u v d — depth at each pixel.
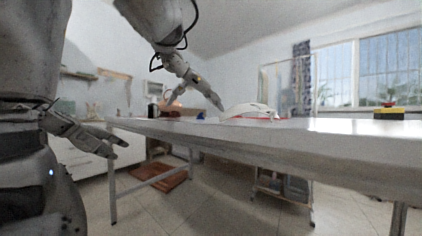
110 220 0.817
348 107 1.869
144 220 0.859
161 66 0.277
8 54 0.111
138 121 0.409
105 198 1.075
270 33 2.431
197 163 1.917
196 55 3.298
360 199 1.058
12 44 0.110
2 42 0.105
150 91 2.197
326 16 1.935
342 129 0.130
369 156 0.097
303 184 1.037
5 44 0.107
